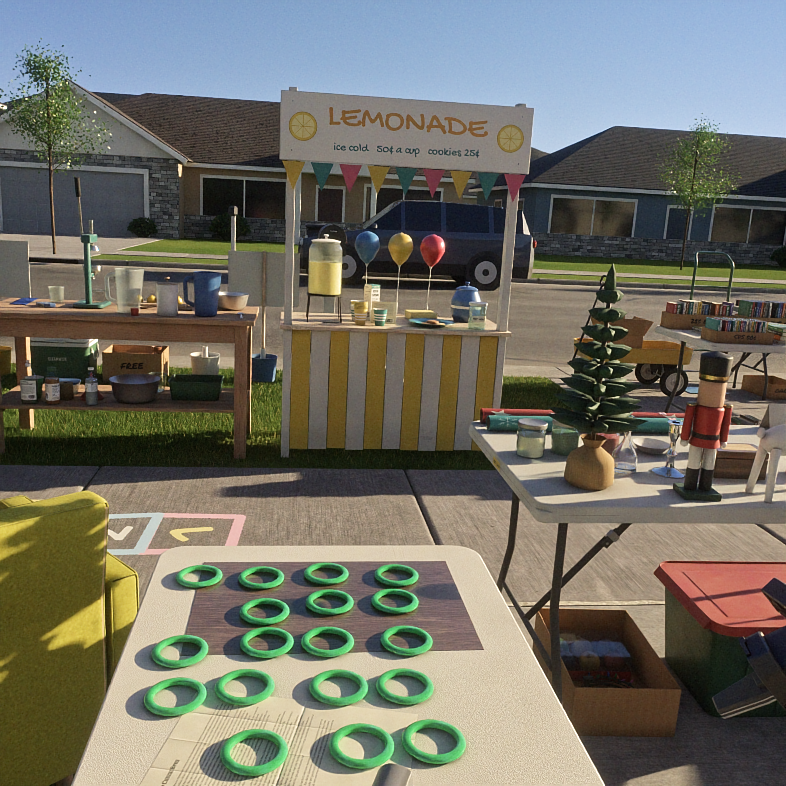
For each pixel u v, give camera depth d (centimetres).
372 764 91.1
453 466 438.0
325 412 438.2
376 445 446.2
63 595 161.5
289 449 456.6
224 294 463.7
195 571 138.2
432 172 413.3
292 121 398.8
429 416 446.0
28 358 459.2
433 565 145.4
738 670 220.8
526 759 94.4
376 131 404.8
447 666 113.1
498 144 413.7
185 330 415.7
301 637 118.6
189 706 99.6
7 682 157.0
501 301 435.7
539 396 626.7
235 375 423.9
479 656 116.1
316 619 124.0
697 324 507.0
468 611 129.2
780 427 188.7
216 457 429.9
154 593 129.6
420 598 132.6
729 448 206.7
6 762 160.2
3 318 403.3
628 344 646.0
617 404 187.3
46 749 166.3
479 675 111.3
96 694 172.6
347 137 403.8
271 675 108.6
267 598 128.0
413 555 149.3
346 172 408.1
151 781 87.6
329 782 88.9
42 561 155.1
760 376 702.6
